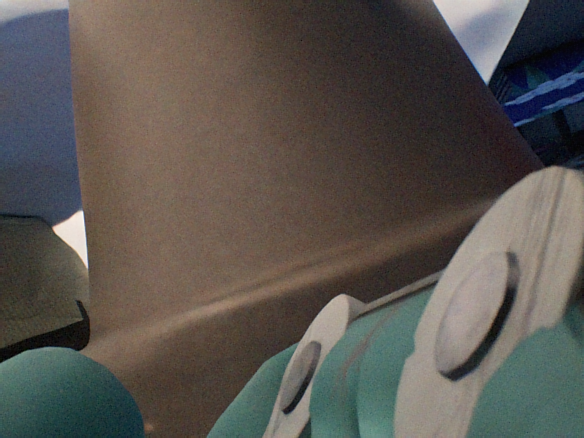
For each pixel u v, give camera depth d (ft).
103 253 0.567
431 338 0.174
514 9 1.183
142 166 0.539
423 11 0.577
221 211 0.507
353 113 0.512
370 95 0.518
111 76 0.562
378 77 0.524
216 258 0.503
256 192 0.503
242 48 0.524
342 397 0.214
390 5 0.555
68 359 0.347
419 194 0.500
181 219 0.518
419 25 0.562
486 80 1.611
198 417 0.483
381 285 0.464
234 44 0.525
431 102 0.531
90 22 0.583
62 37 0.748
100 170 0.569
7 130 0.937
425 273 0.467
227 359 0.474
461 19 1.139
